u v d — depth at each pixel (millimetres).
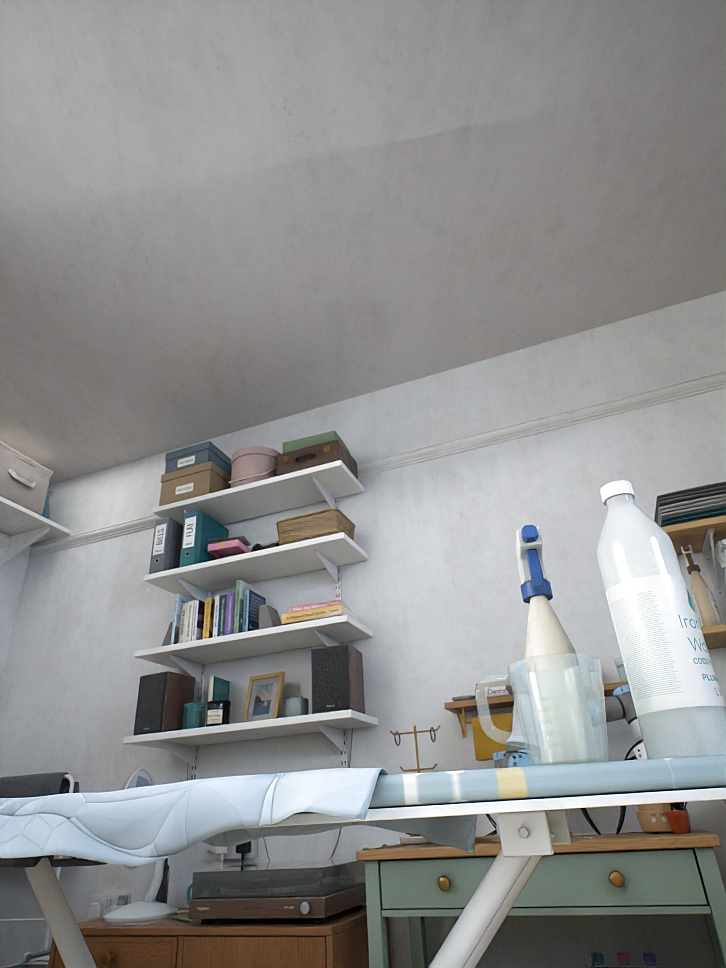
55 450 3095
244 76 1601
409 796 450
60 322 2329
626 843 1384
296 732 2168
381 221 2011
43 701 2744
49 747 2622
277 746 2242
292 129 1730
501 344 2571
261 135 1740
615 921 1666
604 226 2075
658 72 1647
